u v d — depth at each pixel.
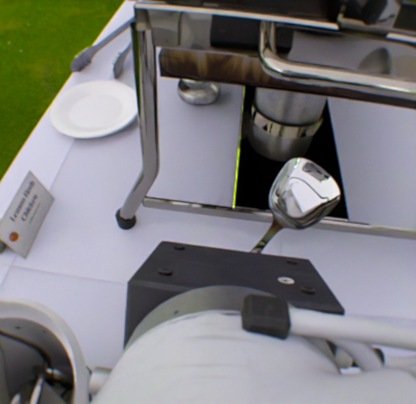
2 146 1.547
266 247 0.402
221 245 0.401
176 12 0.211
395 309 0.358
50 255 0.380
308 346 0.087
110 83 0.570
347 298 0.365
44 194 0.413
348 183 0.473
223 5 0.247
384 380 0.059
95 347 0.321
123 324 0.337
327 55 0.221
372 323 0.084
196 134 0.521
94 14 2.465
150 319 0.106
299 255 0.397
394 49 0.211
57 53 2.089
